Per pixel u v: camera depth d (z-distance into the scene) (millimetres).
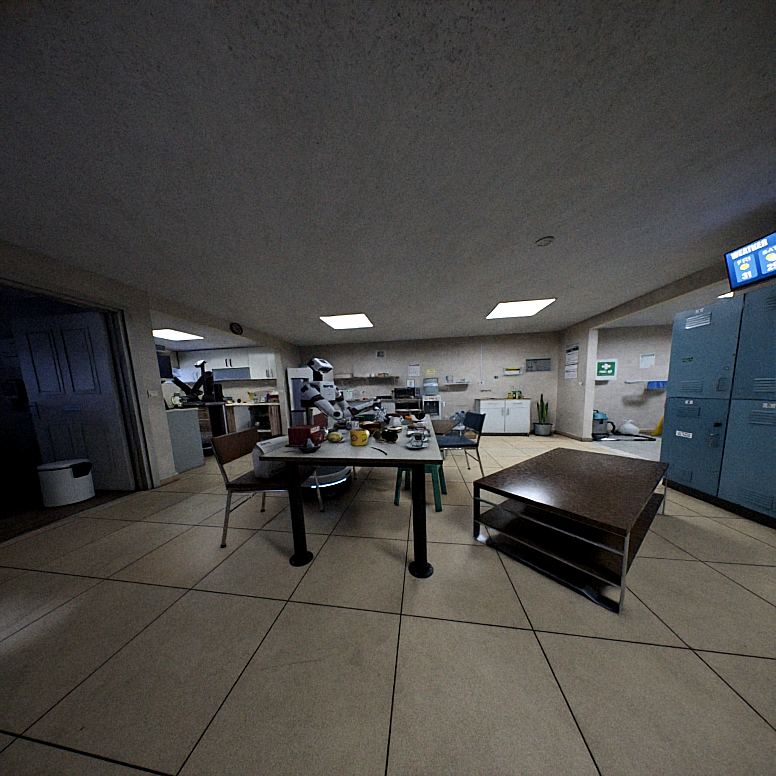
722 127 923
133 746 587
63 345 2058
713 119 894
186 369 5161
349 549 1301
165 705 664
